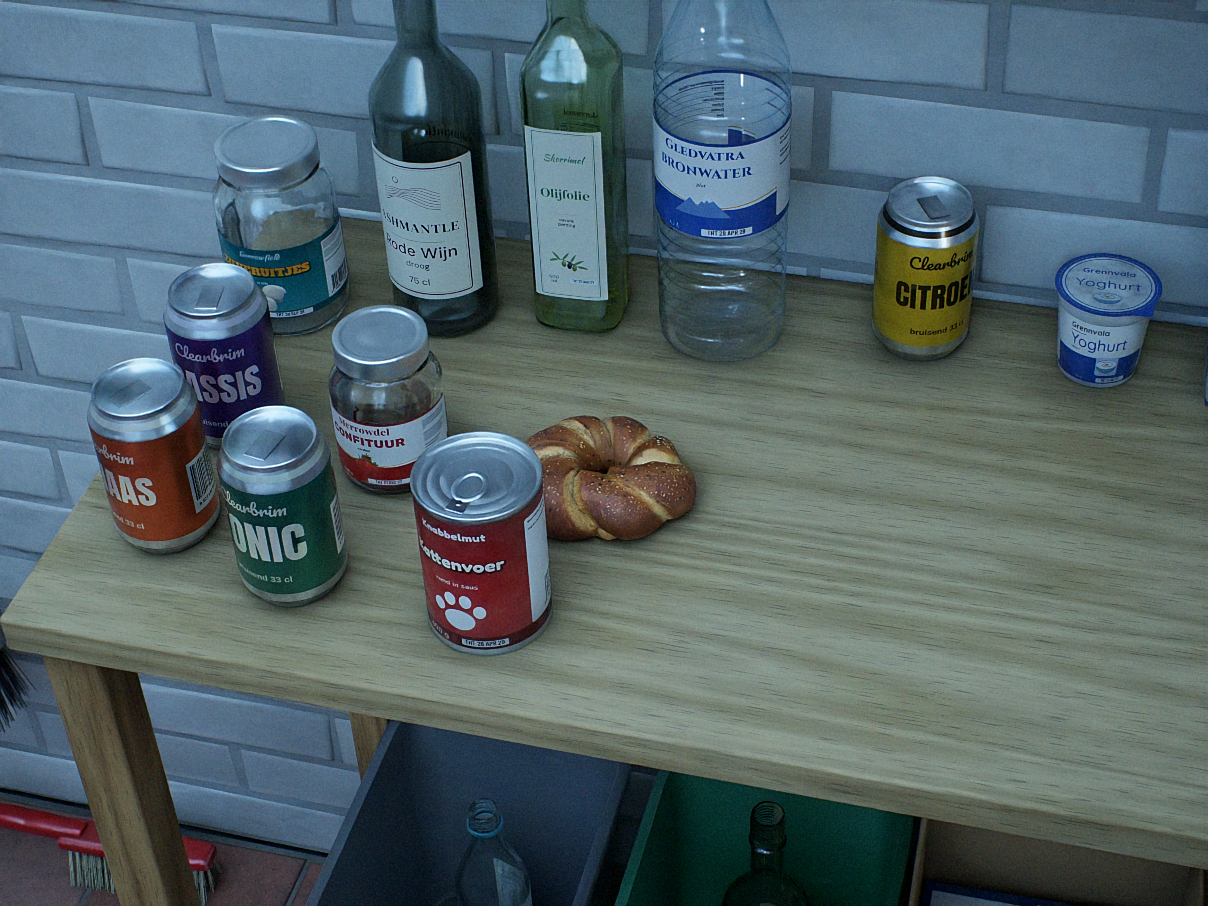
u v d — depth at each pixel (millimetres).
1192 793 1121
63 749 2138
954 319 1380
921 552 1268
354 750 2005
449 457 1189
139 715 1355
